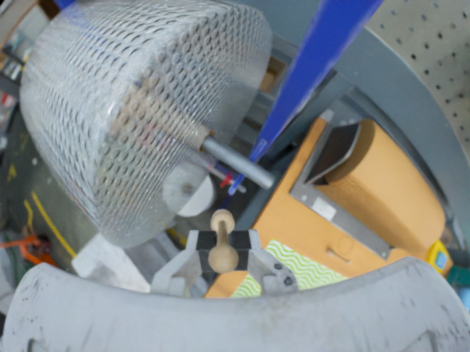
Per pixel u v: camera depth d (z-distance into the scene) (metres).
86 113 0.081
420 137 0.280
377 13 0.140
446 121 0.185
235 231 0.094
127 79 0.077
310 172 0.448
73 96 0.080
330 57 0.078
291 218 0.455
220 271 0.064
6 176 1.114
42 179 1.198
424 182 0.274
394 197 0.274
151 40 0.078
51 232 1.159
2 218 1.031
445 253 0.469
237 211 1.300
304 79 0.108
